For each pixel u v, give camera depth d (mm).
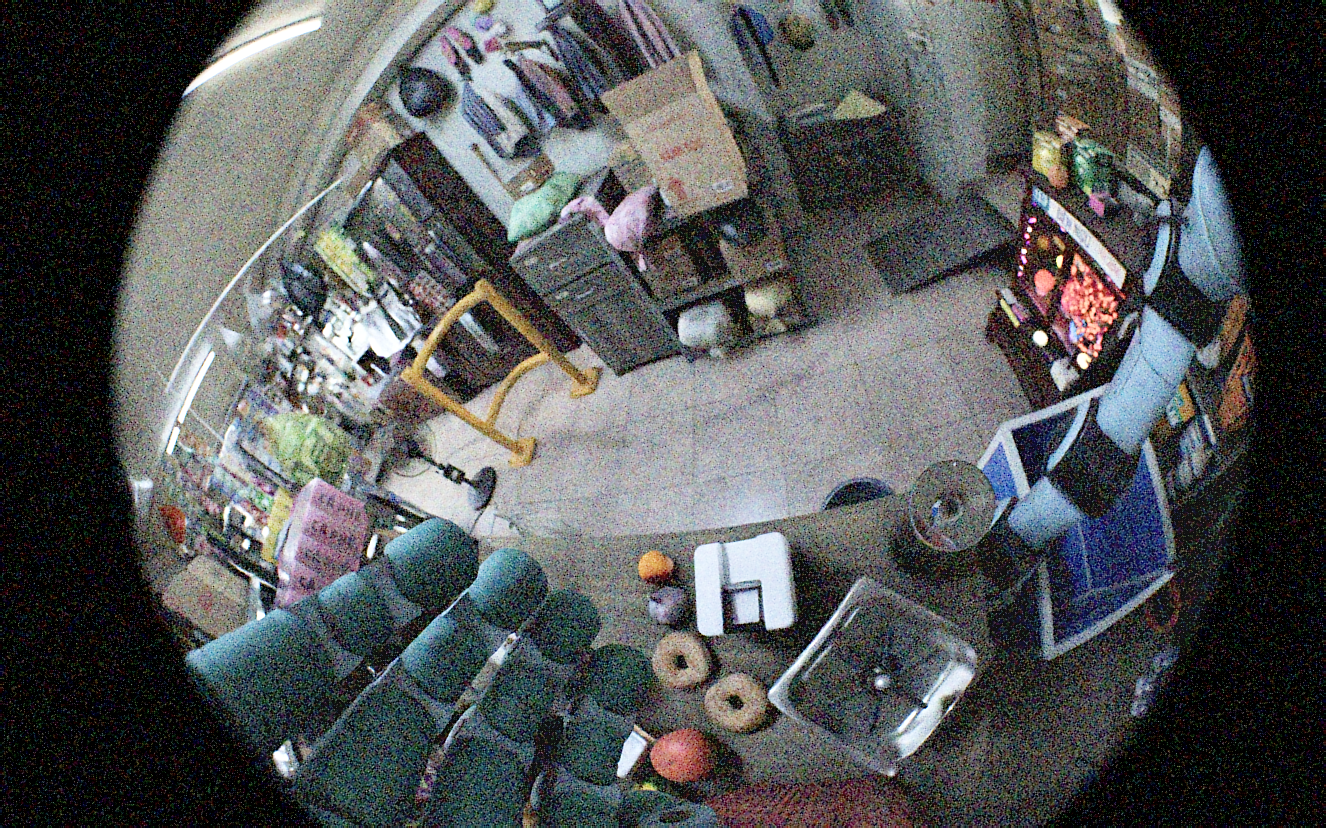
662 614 419
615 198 1837
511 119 1542
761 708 301
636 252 1474
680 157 1134
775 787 221
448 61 1197
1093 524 518
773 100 1989
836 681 270
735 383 1924
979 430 1155
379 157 1390
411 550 56
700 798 247
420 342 2653
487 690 62
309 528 382
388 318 2340
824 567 400
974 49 964
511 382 2367
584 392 2451
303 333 2770
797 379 1753
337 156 1410
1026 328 975
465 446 2939
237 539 725
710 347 2066
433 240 1925
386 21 682
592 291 1787
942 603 297
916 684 225
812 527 440
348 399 4383
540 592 83
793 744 267
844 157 2251
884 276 1837
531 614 82
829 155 2296
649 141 1092
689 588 464
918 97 1446
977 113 1169
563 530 927
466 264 2115
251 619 223
